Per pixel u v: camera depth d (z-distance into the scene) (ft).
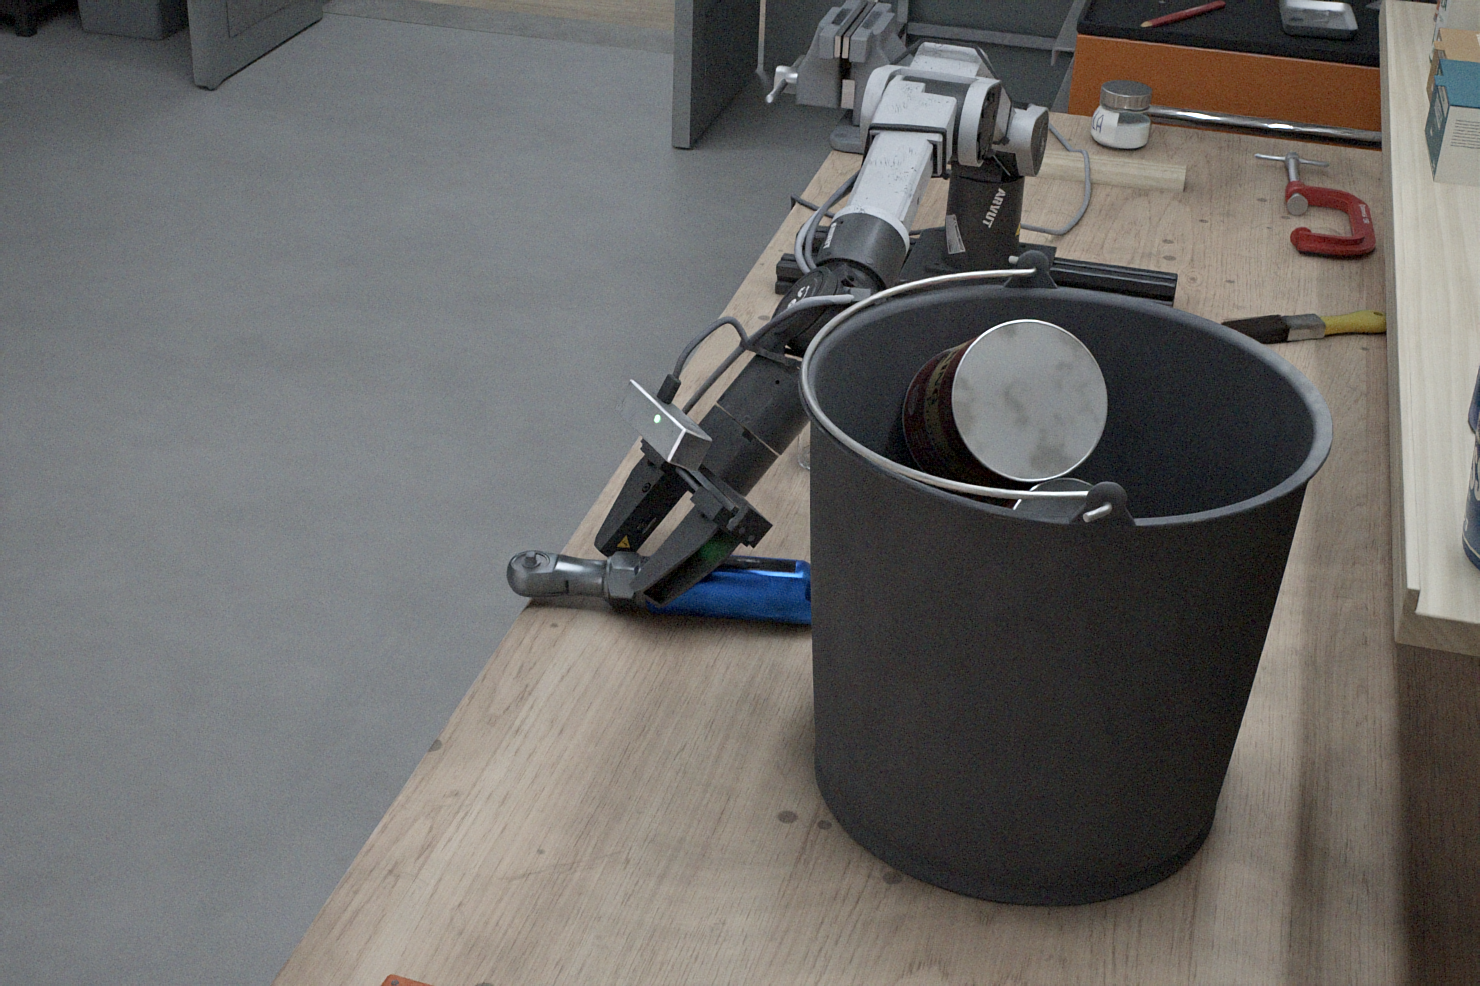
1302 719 4.391
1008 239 6.079
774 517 5.061
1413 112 4.993
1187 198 7.081
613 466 11.376
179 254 13.720
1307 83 8.093
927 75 5.185
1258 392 3.952
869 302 4.025
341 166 15.257
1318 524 5.130
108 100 16.344
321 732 9.136
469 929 3.721
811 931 3.750
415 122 16.157
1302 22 8.399
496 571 10.372
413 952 3.663
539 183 15.102
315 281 13.416
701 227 14.472
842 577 3.706
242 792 8.744
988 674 3.557
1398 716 4.414
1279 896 3.883
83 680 9.416
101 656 9.590
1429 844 4.036
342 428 11.650
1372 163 7.460
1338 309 6.299
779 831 3.997
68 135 15.619
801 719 4.325
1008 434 3.839
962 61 5.210
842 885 3.864
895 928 3.765
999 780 3.674
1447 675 4.559
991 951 3.720
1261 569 3.571
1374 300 6.369
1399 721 4.398
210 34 16.406
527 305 13.209
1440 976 3.706
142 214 14.305
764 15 19.057
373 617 9.962
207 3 16.280
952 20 16.971
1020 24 16.839
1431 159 4.664
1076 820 3.714
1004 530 3.396
